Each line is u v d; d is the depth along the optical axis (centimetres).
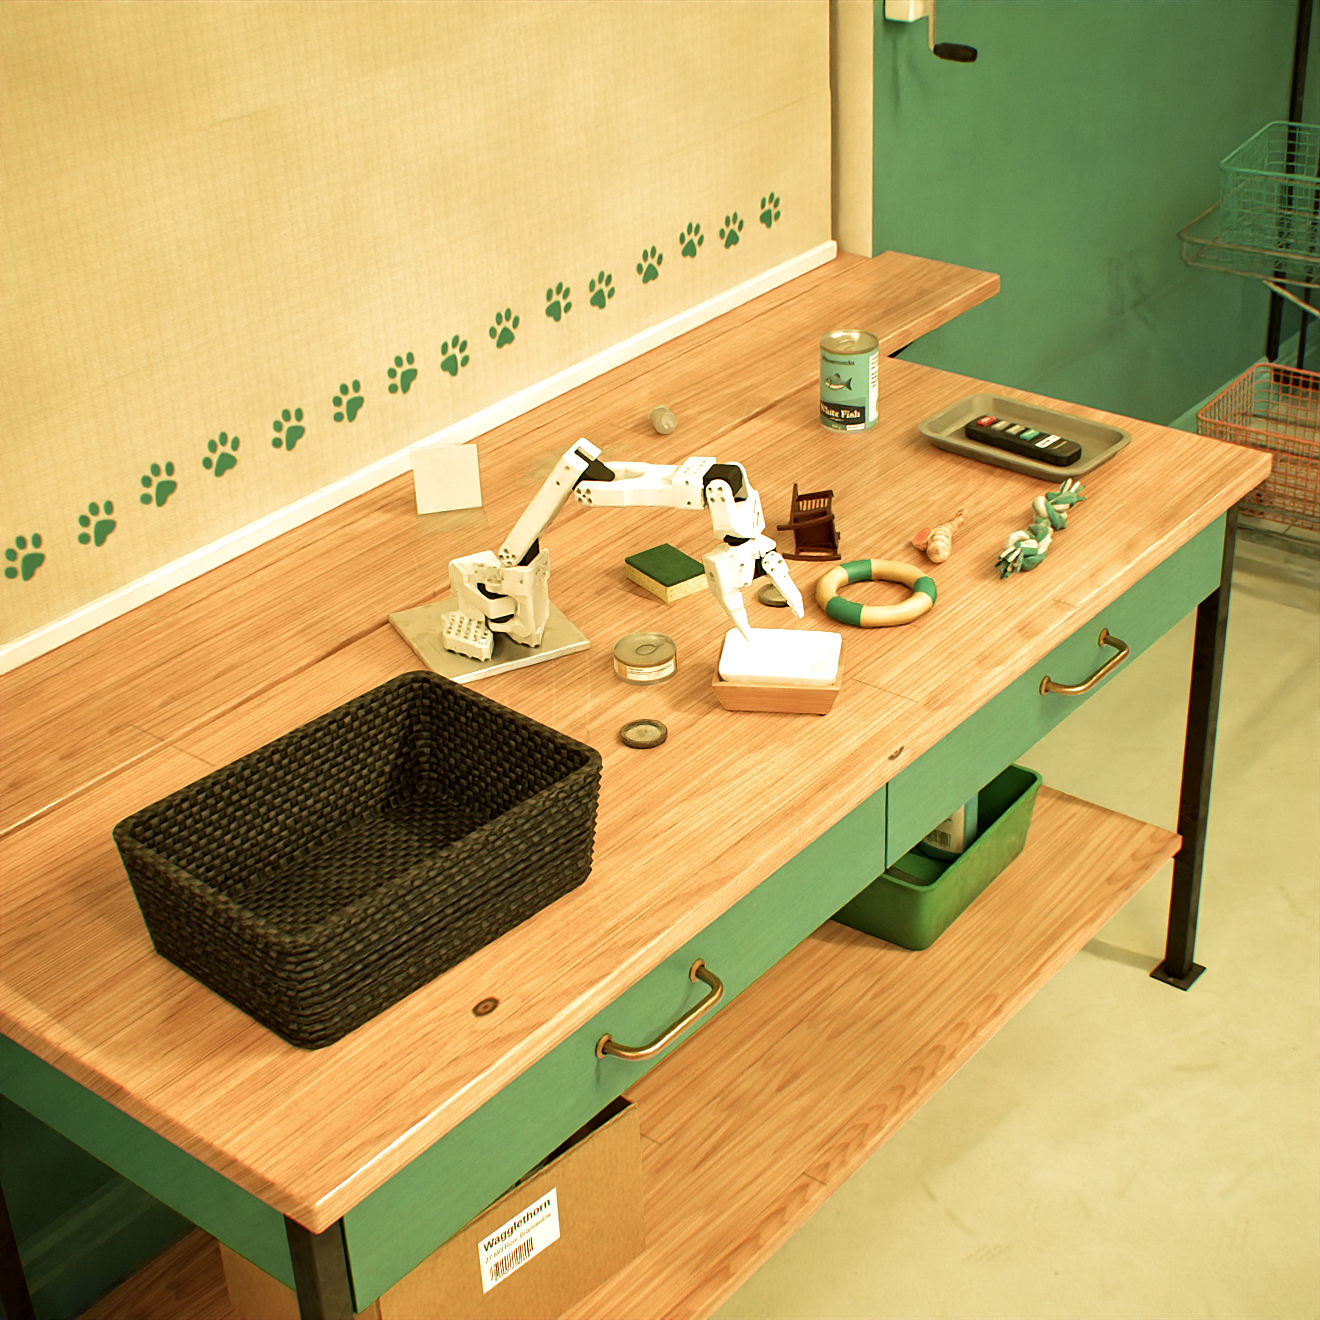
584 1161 210.3
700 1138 238.5
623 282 288.8
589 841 186.0
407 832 195.1
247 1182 160.3
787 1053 250.3
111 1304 220.5
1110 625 242.8
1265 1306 244.3
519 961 179.2
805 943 268.2
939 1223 258.0
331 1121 163.0
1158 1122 271.5
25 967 181.1
